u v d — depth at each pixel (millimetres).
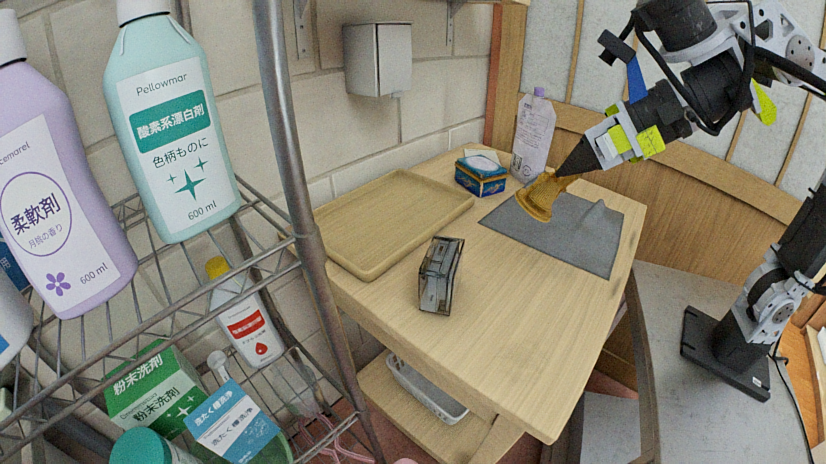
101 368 345
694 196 601
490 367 340
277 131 189
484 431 727
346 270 472
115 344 145
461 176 683
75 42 184
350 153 625
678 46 171
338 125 571
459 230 556
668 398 321
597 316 393
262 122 452
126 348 381
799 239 219
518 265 482
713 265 620
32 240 110
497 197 654
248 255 505
